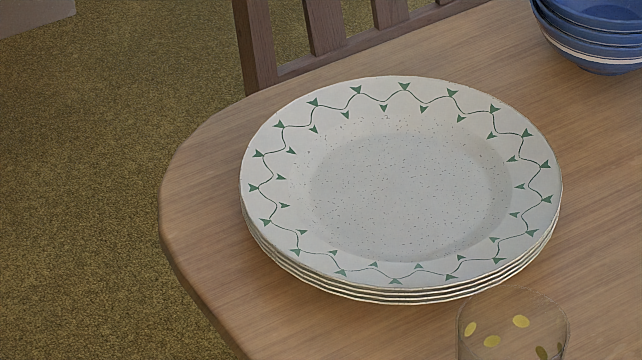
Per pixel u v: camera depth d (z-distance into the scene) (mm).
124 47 2636
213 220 1197
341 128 1243
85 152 2421
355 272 1103
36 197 2340
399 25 1729
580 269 1152
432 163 1217
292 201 1174
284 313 1119
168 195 1220
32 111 2502
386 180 1202
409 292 1089
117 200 2333
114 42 2648
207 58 2610
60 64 2600
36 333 2122
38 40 2654
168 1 2742
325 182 1200
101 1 2744
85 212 2313
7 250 2251
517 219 1150
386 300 1099
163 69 2587
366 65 1350
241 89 2543
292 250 1118
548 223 1136
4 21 2636
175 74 2576
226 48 2632
